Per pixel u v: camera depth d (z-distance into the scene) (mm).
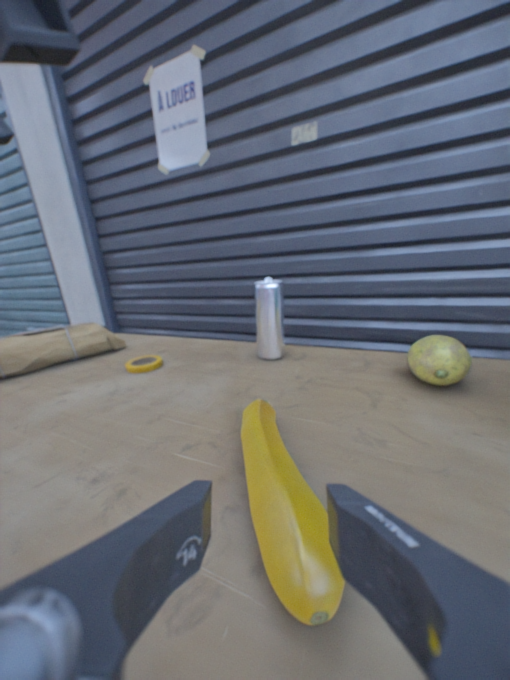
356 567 85
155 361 495
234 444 265
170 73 805
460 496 192
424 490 199
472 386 351
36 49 69
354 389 363
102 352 617
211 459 246
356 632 125
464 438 253
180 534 89
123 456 257
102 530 183
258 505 162
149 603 74
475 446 241
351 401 332
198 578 151
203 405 345
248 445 217
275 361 489
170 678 115
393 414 299
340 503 95
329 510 107
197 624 132
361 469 223
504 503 185
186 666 118
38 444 284
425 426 274
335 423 289
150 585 75
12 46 64
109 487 220
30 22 71
